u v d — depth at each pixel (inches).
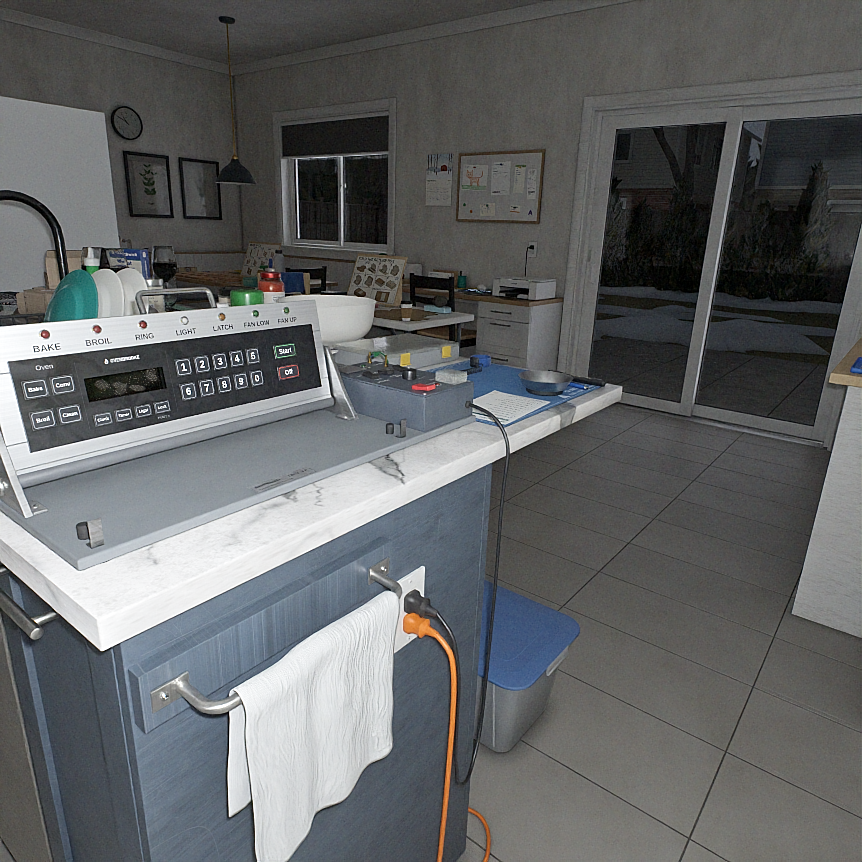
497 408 45.17
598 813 54.73
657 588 89.95
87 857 32.71
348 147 225.96
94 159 117.61
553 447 147.05
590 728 64.08
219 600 25.09
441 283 177.97
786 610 85.78
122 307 45.88
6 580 29.23
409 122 206.18
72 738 29.53
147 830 24.78
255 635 26.06
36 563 23.23
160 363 30.84
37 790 35.06
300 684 24.77
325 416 39.52
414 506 34.48
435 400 37.37
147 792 24.35
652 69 157.38
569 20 167.25
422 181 208.21
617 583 90.85
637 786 57.55
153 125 233.63
